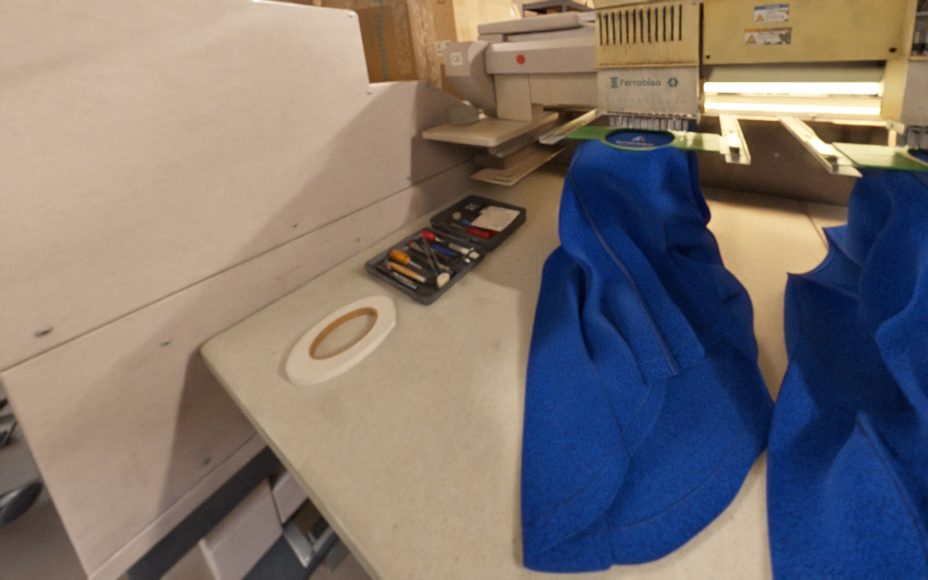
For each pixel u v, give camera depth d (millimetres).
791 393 316
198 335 451
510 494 270
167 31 420
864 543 214
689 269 488
